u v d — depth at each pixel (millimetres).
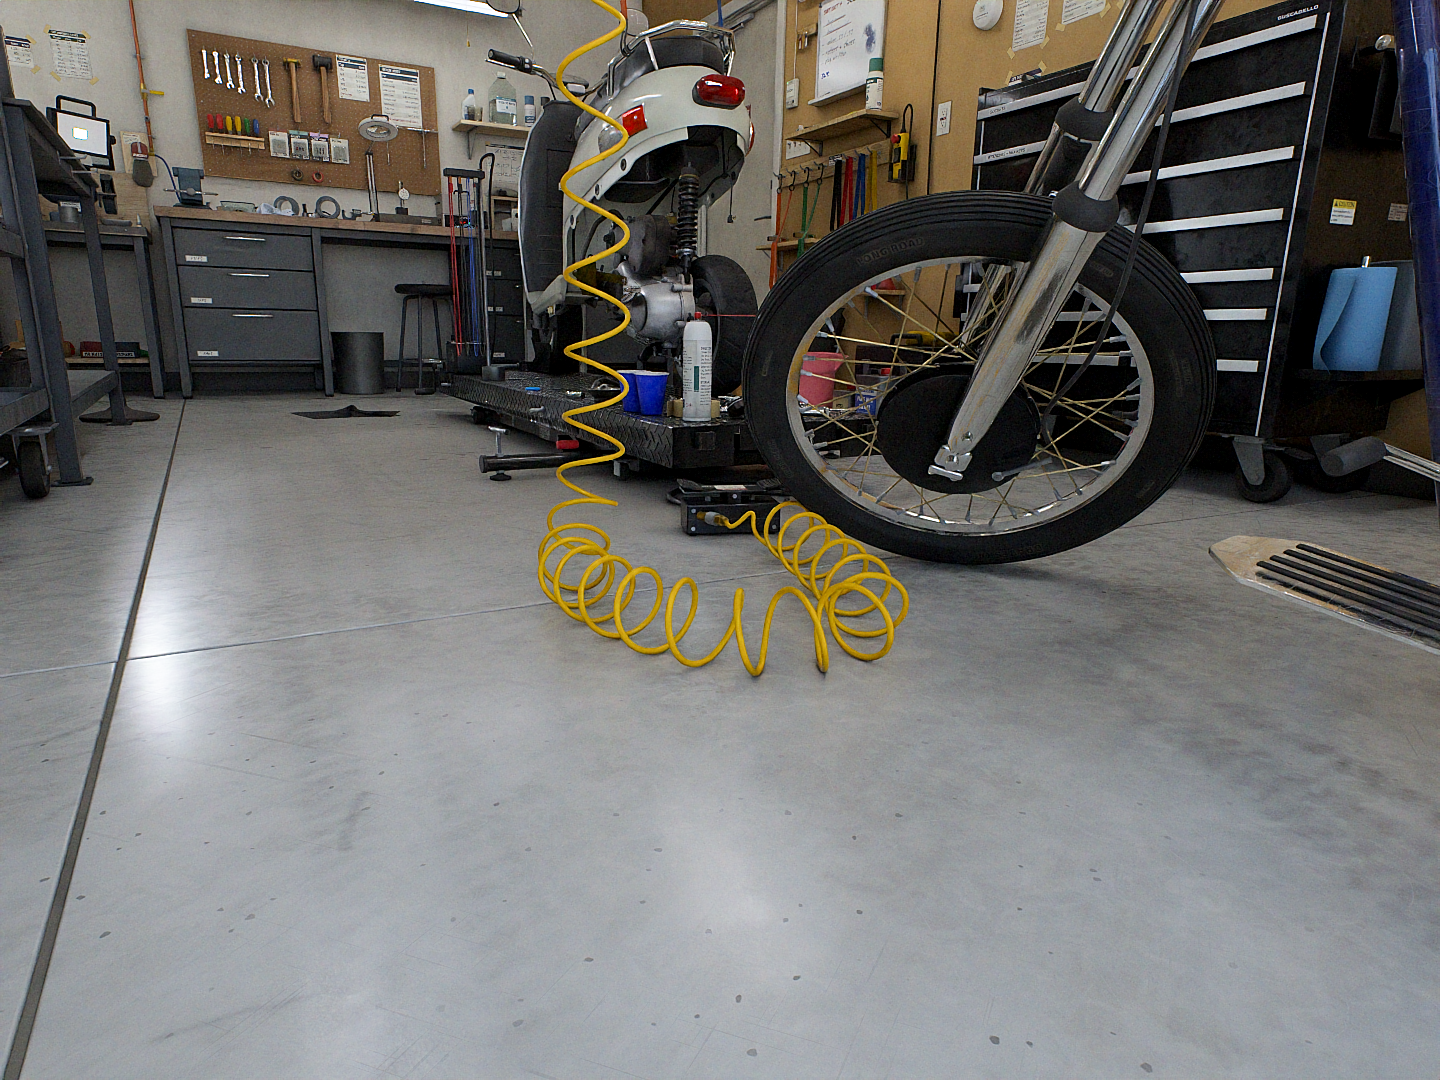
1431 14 759
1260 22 2079
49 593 1376
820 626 1041
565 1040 534
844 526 1603
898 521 1591
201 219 4483
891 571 1561
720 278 2605
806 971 593
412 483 2339
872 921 643
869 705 1006
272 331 4730
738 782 832
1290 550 773
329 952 607
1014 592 1447
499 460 2394
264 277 4665
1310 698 1051
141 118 4772
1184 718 989
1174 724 973
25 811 778
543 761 867
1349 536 1881
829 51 4183
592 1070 514
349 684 1046
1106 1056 531
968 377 1267
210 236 4525
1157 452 1332
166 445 2946
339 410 3998
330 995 569
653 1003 563
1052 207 1027
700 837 743
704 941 619
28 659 1115
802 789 822
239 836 740
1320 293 2098
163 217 4406
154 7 4711
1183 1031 552
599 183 2929
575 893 669
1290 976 601
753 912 650
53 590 1391
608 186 2873
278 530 1799
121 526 1813
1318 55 1981
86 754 877
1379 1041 551
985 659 1152
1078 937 632
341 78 5122
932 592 1440
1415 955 626
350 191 5275
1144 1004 572
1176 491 2377
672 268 2942
